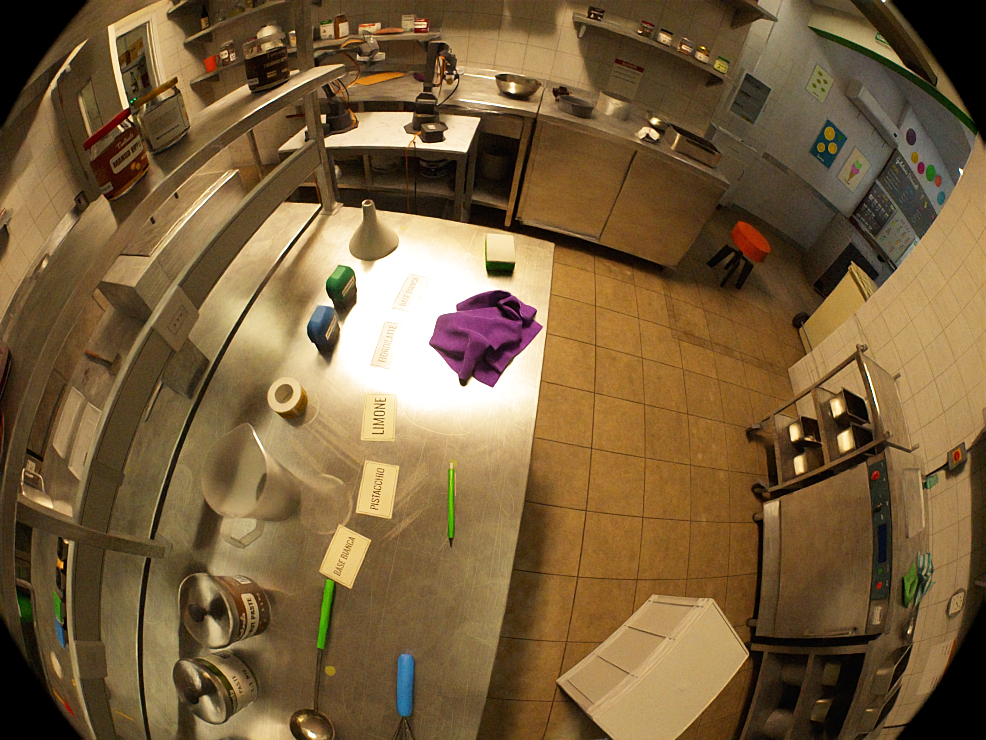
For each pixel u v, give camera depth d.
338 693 0.342
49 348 0.126
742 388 1.868
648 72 1.516
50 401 0.723
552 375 1.731
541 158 1.717
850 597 0.558
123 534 0.289
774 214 3.025
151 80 0.986
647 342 1.926
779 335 2.215
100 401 0.474
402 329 0.680
